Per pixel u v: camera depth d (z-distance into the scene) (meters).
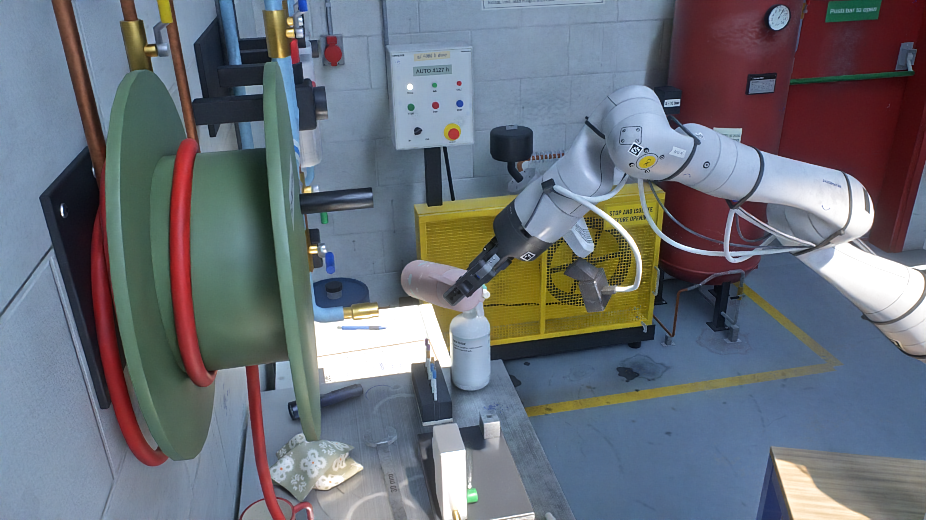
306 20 2.990
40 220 0.549
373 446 1.363
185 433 0.617
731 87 2.913
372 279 3.544
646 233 3.024
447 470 1.105
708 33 2.876
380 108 3.203
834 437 2.705
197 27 1.422
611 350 3.278
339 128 3.203
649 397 2.954
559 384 3.052
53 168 0.587
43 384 0.522
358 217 3.395
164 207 0.580
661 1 3.254
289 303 0.516
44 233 0.554
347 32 3.042
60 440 0.541
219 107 1.270
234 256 0.578
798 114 3.810
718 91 2.937
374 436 1.393
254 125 2.425
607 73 3.345
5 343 0.470
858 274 0.964
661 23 3.297
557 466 2.601
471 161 3.391
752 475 2.535
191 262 0.573
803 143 3.889
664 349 3.274
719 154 0.813
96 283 0.618
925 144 3.844
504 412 1.449
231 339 0.603
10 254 0.492
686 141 0.778
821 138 3.899
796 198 0.857
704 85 2.959
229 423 1.293
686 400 2.931
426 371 1.504
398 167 3.332
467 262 2.912
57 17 0.558
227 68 1.549
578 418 2.844
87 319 0.604
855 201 0.890
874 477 1.304
